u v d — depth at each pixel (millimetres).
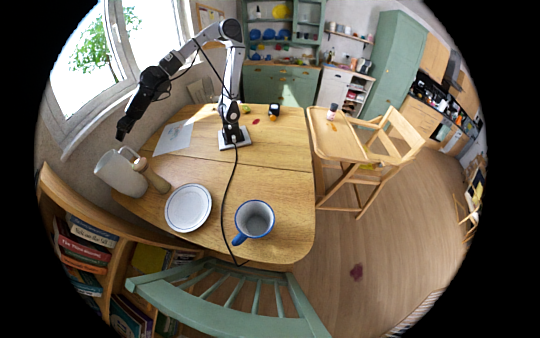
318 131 600
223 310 142
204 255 806
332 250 801
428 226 683
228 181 419
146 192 382
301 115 700
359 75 1311
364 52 1303
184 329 365
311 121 640
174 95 775
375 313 348
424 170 1213
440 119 1026
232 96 410
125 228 317
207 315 116
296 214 340
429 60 661
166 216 314
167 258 461
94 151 312
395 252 656
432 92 1099
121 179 280
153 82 230
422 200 913
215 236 301
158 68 226
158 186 351
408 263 536
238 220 265
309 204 357
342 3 847
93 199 300
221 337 79
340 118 695
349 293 545
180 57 236
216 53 1145
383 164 448
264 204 276
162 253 465
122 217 454
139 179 350
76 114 220
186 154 510
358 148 517
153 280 152
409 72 924
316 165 948
